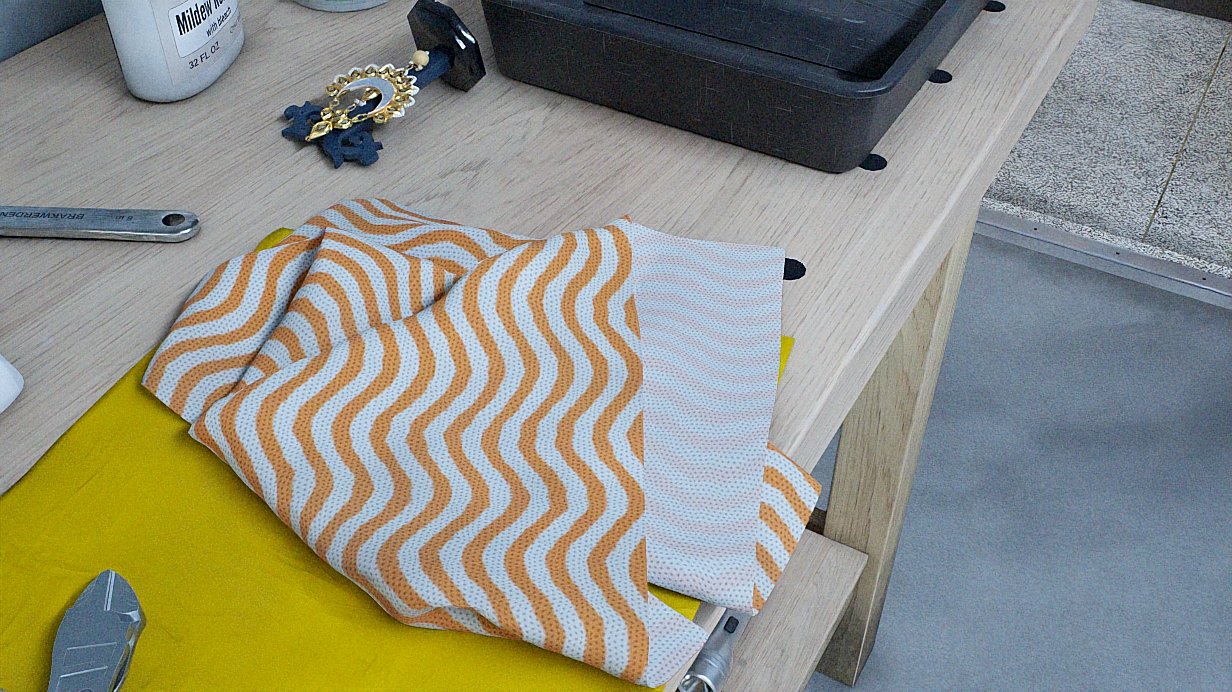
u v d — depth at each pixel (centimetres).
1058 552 161.0
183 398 54.3
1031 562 159.7
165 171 69.6
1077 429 178.5
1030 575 158.1
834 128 67.1
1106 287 204.2
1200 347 192.6
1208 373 188.0
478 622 44.9
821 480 170.6
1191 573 158.4
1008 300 201.5
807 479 50.7
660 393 54.2
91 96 76.1
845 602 125.8
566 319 56.6
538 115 74.6
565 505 48.7
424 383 53.8
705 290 61.3
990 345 192.8
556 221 66.1
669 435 52.4
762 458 51.0
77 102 75.5
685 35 82.1
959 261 106.3
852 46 78.0
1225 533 163.6
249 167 70.0
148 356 57.3
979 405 182.3
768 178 69.4
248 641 45.3
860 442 120.4
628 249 60.5
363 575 45.1
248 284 58.3
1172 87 256.2
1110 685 145.6
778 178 69.4
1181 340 193.9
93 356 57.5
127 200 67.4
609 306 57.9
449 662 44.6
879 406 116.3
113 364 57.1
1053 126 243.9
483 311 55.6
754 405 53.5
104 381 56.2
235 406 51.1
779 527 49.4
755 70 66.4
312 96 76.2
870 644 145.2
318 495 47.9
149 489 50.8
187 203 67.2
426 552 45.5
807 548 129.9
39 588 47.1
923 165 70.5
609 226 61.4
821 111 66.8
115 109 74.9
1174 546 161.8
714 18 81.7
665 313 59.6
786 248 64.3
